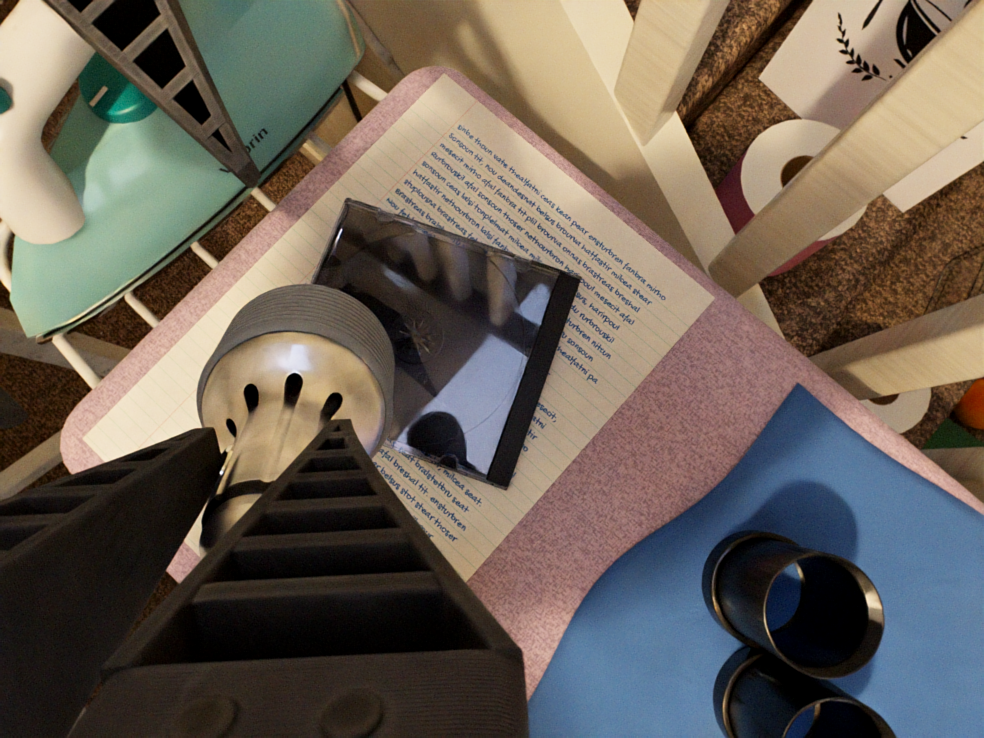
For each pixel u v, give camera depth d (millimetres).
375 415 150
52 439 1011
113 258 355
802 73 623
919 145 254
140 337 1247
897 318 825
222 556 70
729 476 345
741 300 490
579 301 362
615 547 342
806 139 546
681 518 341
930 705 327
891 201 640
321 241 370
